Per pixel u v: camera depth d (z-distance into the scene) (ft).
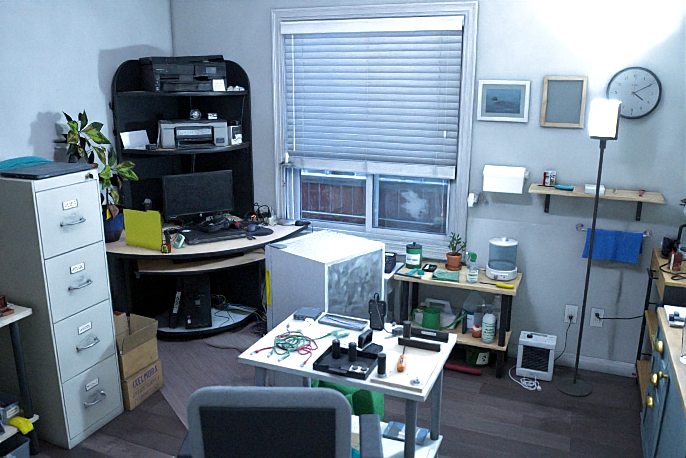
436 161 12.001
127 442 9.315
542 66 10.757
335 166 12.834
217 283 14.298
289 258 9.979
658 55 9.976
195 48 13.529
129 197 12.597
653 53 9.999
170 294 13.929
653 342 9.444
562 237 11.346
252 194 13.546
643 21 9.941
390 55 11.856
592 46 10.350
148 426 9.762
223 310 13.860
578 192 10.443
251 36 12.904
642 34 9.995
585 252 10.985
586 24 10.302
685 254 9.784
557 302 11.680
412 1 11.387
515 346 12.215
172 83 12.578
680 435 6.274
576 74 10.564
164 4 13.342
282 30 12.456
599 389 10.969
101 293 9.437
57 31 10.711
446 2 11.090
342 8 11.905
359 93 12.338
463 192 11.863
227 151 13.530
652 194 10.316
